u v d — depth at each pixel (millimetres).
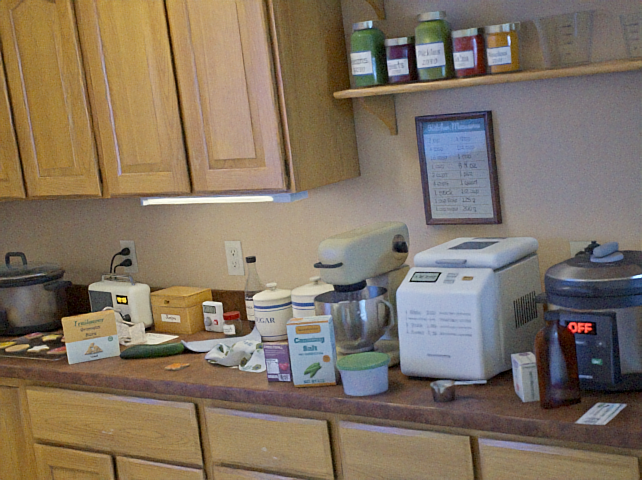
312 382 3140
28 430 3879
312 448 3115
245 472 3290
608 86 3097
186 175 3614
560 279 2810
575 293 2749
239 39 3379
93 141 3842
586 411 2690
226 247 4019
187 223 4115
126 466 3584
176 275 4199
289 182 3399
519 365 2798
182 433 3407
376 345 3336
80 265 4498
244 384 3248
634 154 3090
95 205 4381
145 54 3613
